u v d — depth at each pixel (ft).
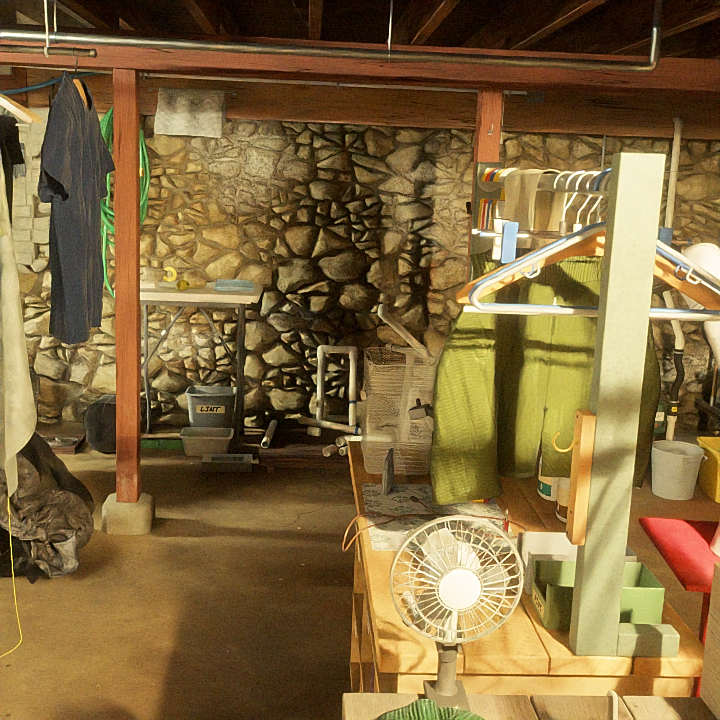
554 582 5.318
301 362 19.069
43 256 18.512
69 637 10.379
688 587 5.513
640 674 4.767
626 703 4.292
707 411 18.981
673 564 5.802
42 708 9.025
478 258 5.384
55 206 8.445
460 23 14.323
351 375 18.590
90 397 18.784
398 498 6.930
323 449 16.370
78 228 8.696
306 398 19.122
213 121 17.798
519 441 5.784
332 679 9.735
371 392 7.344
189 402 17.614
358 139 18.375
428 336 19.018
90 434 16.707
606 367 4.464
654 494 16.008
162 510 14.292
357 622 8.038
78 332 8.922
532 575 5.402
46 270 18.555
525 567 5.472
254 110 18.079
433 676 4.752
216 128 17.838
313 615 11.114
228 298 16.292
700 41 12.897
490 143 12.753
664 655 4.765
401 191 18.585
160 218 18.598
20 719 8.837
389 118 18.241
